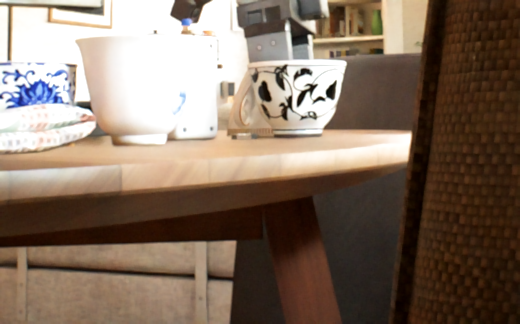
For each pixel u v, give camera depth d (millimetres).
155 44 625
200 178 405
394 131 913
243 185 430
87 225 424
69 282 3074
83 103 897
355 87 1252
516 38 115
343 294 1161
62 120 559
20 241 732
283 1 831
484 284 116
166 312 2901
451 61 123
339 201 1204
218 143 637
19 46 4434
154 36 622
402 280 128
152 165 388
